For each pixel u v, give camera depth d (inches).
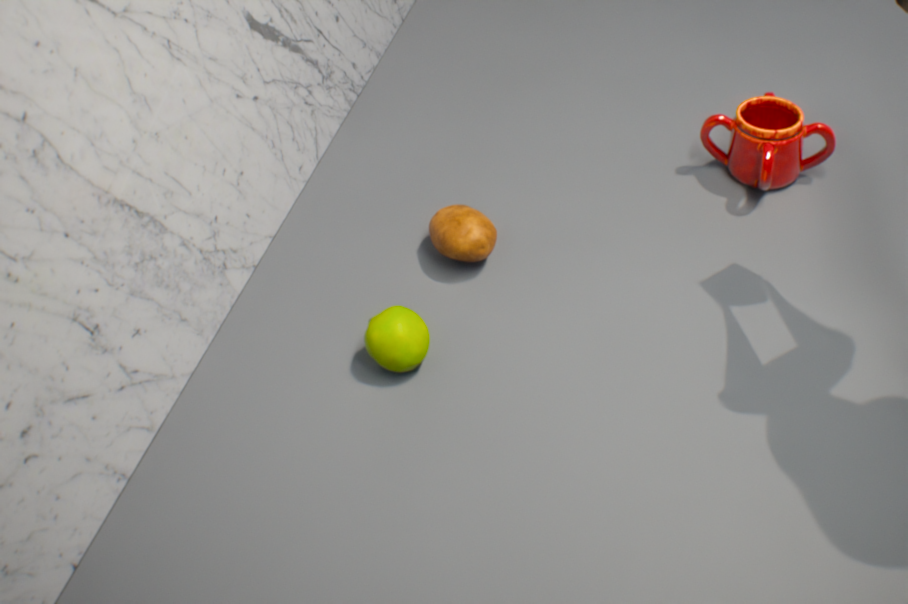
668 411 34.89
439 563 30.66
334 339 39.62
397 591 29.98
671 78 54.82
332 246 44.81
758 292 39.61
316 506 32.89
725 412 34.61
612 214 44.85
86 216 31.26
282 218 46.70
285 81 46.14
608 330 38.59
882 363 35.84
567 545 30.77
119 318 33.45
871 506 30.92
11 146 27.59
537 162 49.01
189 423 36.55
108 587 31.04
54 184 29.58
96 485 32.65
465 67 58.22
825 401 34.61
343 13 53.33
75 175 30.57
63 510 30.93
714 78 54.37
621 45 58.71
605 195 46.14
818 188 45.04
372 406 36.40
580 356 37.55
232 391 37.72
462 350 38.42
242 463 34.72
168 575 31.20
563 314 39.60
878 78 52.73
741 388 35.47
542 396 36.04
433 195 47.45
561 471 33.15
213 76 39.11
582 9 63.41
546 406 35.62
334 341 39.53
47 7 28.79
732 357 36.77
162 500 33.69
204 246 39.16
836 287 39.43
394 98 55.87
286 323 40.70
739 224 43.38
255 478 34.11
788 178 44.64
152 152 34.93
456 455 34.13
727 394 35.29
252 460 34.79
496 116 53.14
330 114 52.24
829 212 43.50
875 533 30.12
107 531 32.83
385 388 37.10
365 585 30.26
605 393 35.87
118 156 32.84
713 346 37.34
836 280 39.77
